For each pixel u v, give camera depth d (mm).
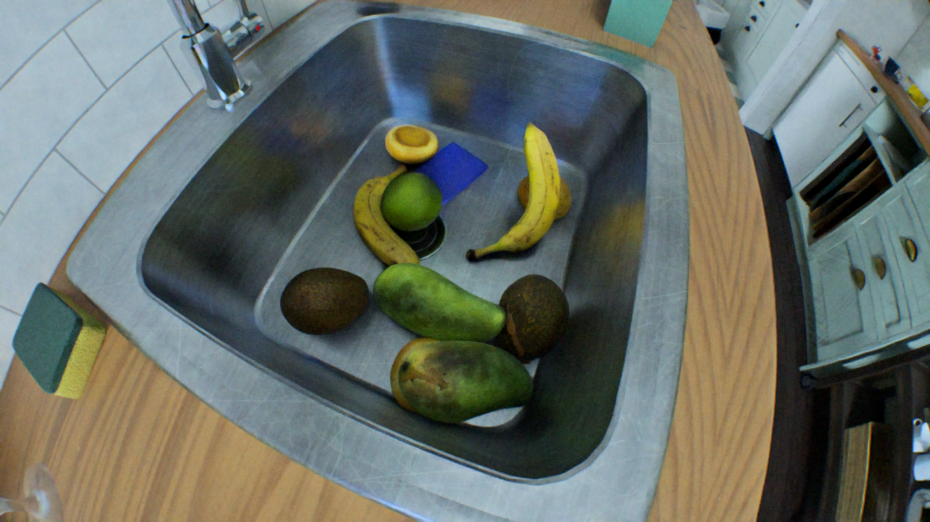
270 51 331
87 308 187
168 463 146
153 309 188
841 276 904
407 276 314
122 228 218
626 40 355
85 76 173
